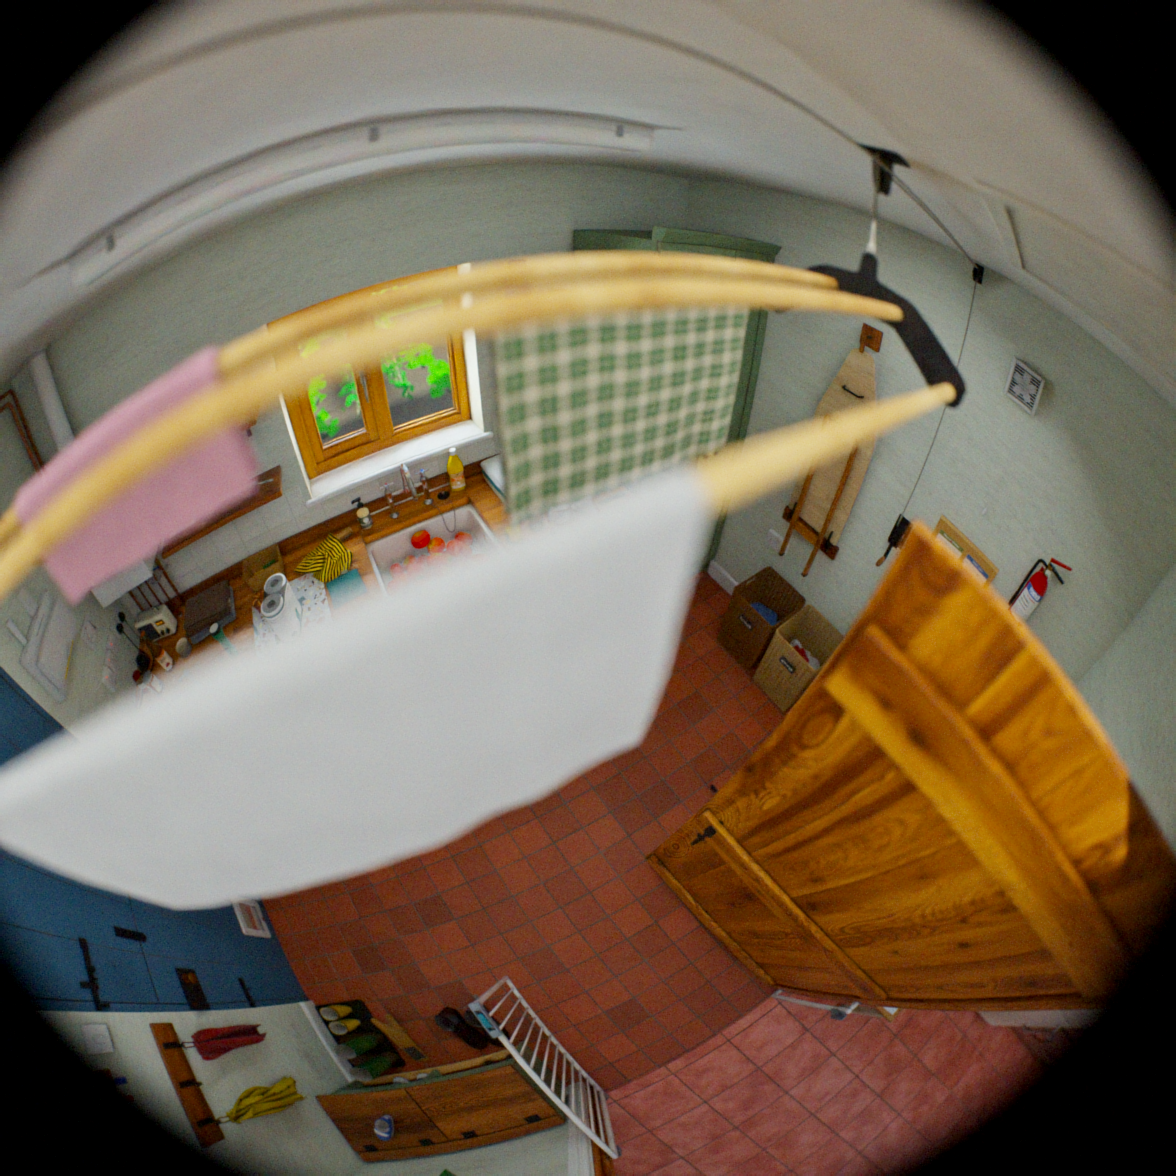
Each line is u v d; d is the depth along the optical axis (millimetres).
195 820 155
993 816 278
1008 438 978
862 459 1671
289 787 186
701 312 617
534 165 1357
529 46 201
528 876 1745
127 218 217
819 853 668
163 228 290
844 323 1478
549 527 197
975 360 986
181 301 930
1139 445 373
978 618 313
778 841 791
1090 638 725
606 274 380
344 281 1344
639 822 1947
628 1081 847
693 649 2669
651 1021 1134
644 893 1673
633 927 1543
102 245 210
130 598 1408
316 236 1137
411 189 1205
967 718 341
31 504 141
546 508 720
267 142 284
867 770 517
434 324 216
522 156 1127
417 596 171
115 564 242
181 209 290
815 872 694
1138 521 442
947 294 953
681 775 2118
